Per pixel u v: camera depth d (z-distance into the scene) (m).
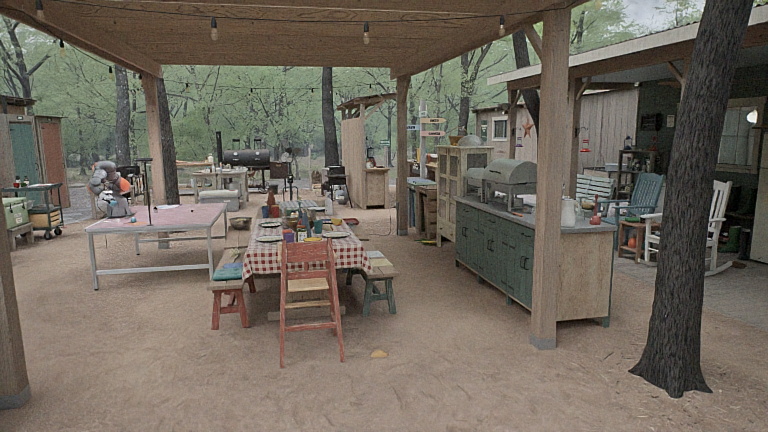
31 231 7.965
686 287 3.128
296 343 4.044
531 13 3.660
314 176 14.672
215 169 11.356
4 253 3.045
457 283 5.583
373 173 10.942
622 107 12.975
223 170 11.720
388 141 16.263
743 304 4.795
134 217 6.070
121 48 5.483
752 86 6.955
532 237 4.315
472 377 3.447
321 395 3.237
